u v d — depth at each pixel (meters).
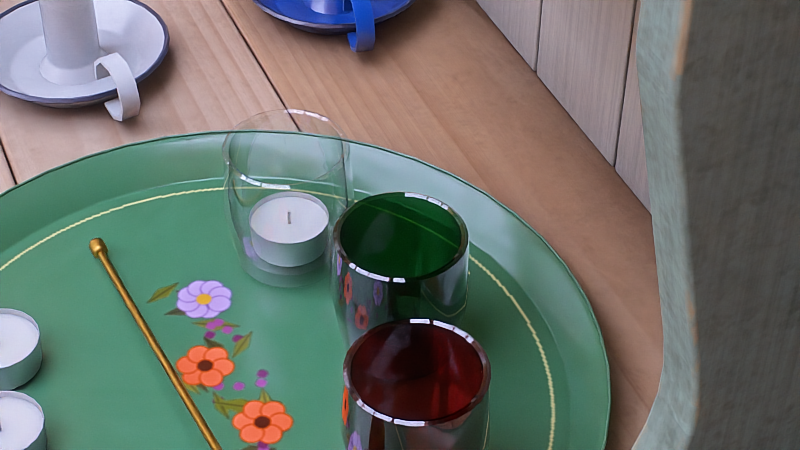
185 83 0.877
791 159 0.406
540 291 0.746
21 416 0.671
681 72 0.370
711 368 0.451
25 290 0.750
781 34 0.375
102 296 0.747
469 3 0.940
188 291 0.751
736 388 0.462
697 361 0.447
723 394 0.462
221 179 0.813
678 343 0.452
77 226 0.784
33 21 0.904
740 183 0.404
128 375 0.710
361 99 0.868
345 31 0.905
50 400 0.698
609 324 0.740
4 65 0.879
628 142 0.799
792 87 0.389
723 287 0.429
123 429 0.686
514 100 0.869
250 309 0.742
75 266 0.763
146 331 0.706
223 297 0.748
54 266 0.763
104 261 0.752
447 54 0.901
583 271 0.767
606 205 0.804
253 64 0.891
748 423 0.477
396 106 0.864
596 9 0.795
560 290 0.736
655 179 0.411
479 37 0.914
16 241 0.775
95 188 0.797
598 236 0.786
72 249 0.772
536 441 0.684
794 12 0.373
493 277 0.760
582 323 0.717
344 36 0.913
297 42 0.908
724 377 0.456
